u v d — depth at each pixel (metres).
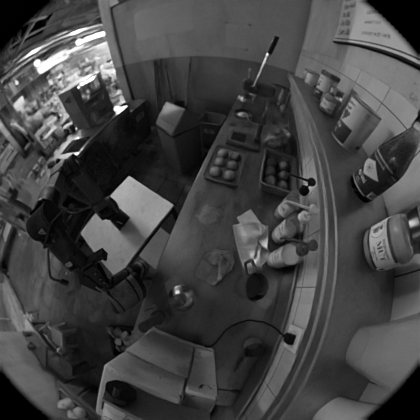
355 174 0.175
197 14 0.684
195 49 1.119
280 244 0.650
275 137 0.864
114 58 1.204
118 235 0.662
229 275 0.594
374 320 0.087
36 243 1.397
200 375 0.243
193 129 1.442
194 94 1.719
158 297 0.547
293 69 1.010
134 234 0.667
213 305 0.538
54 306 1.041
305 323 0.313
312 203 0.540
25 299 0.937
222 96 1.646
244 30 0.788
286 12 0.434
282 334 0.358
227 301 0.545
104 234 0.662
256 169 0.848
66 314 1.033
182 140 1.454
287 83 1.191
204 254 0.632
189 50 1.140
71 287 0.181
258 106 1.360
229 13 0.629
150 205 0.736
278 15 0.502
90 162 1.233
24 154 2.532
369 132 0.169
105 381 0.130
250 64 1.149
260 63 1.099
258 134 0.864
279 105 1.304
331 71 0.366
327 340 0.093
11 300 0.747
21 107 1.245
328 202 0.165
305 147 0.713
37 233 0.162
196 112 1.990
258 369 0.357
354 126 0.186
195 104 1.867
